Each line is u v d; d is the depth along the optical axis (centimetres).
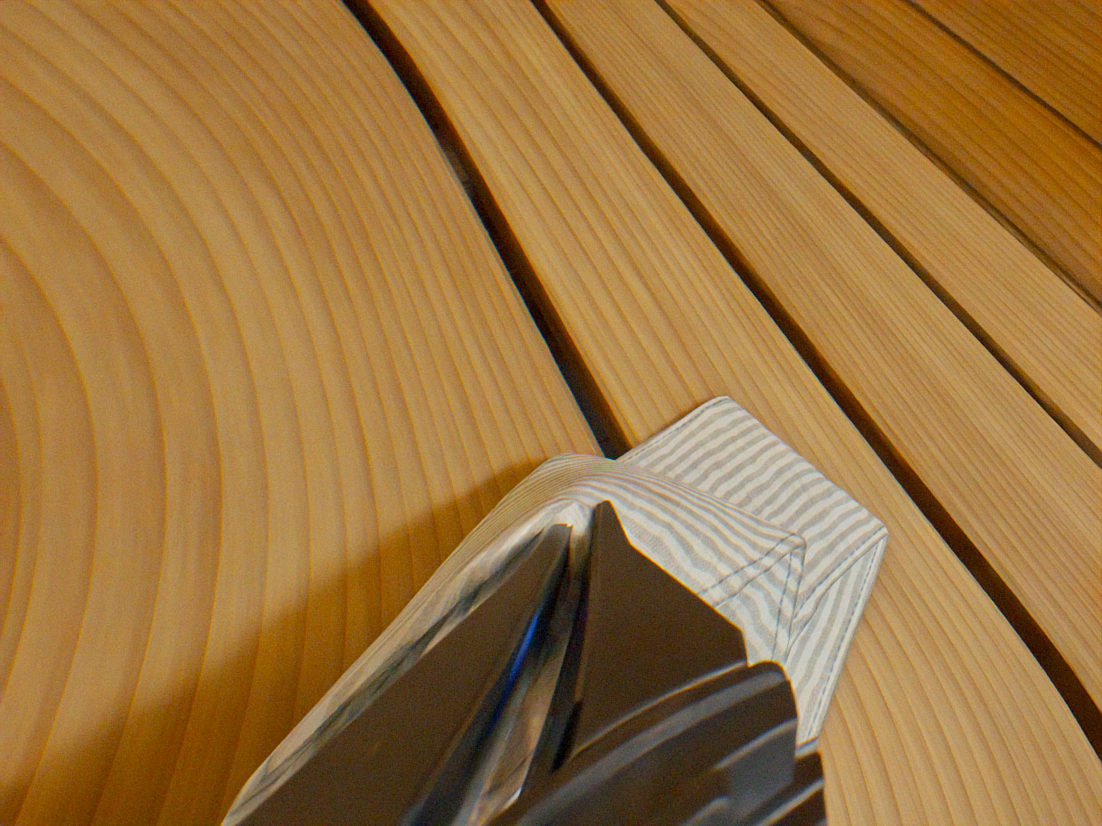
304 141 31.9
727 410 26.4
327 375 24.4
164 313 25.5
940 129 50.4
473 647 11.2
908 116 52.6
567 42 47.5
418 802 9.3
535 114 38.3
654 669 10.0
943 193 46.6
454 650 11.3
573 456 21.3
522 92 39.5
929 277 40.0
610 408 26.6
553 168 35.5
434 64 38.7
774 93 49.3
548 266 30.4
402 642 14.7
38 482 22.4
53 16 34.8
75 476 22.4
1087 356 38.4
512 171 34.2
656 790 8.7
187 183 29.3
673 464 24.5
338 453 22.9
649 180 37.4
